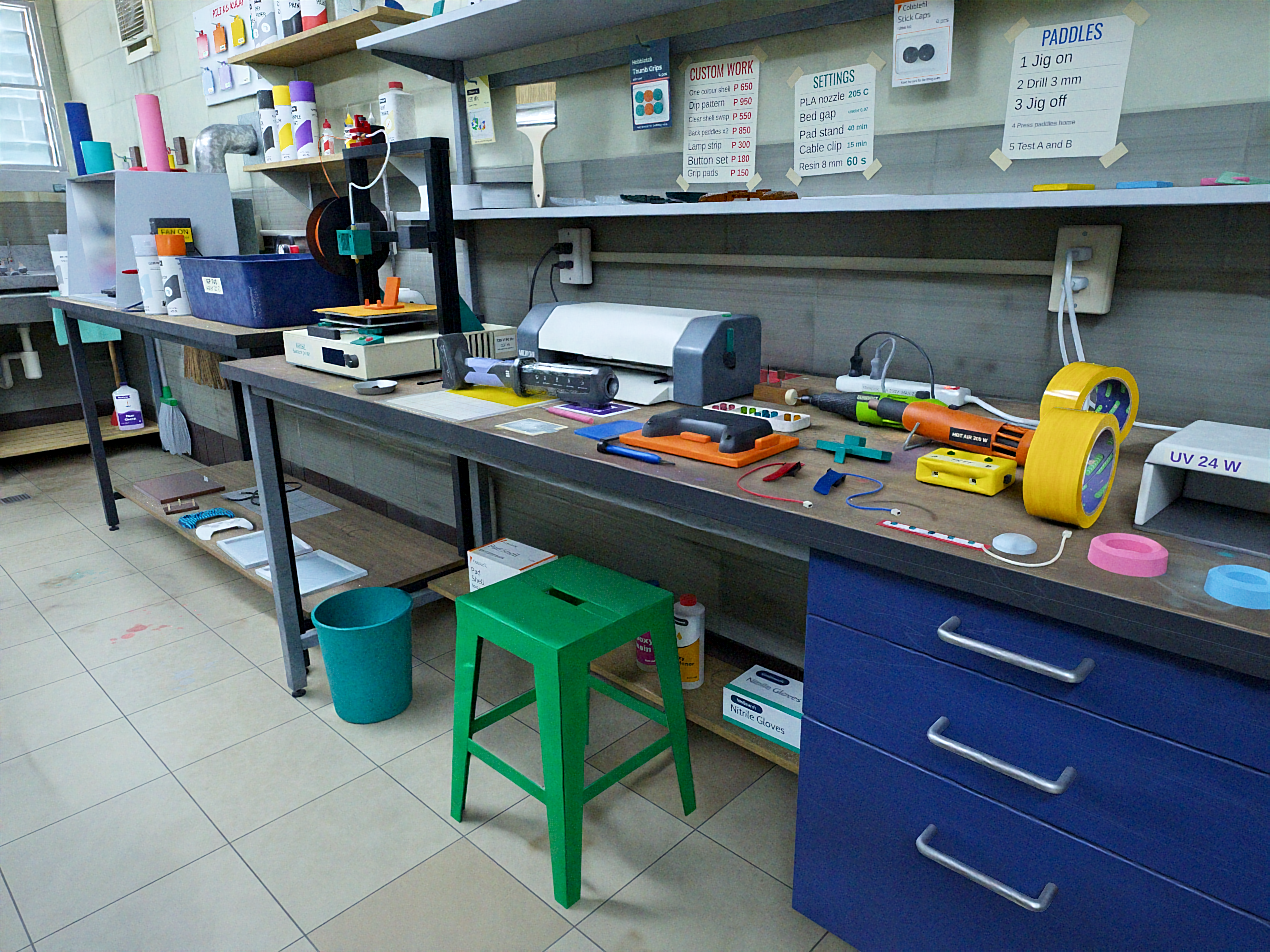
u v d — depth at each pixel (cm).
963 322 130.6
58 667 212.2
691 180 160.4
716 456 95.7
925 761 79.6
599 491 105.1
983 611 72.2
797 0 137.8
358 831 153.4
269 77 248.5
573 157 181.2
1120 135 110.7
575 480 107.9
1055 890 72.7
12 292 363.3
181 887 140.9
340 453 290.3
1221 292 106.9
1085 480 78.2
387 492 272.9
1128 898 68.9
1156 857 66.6
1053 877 73.1
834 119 137.6
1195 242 107.6
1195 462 70.3
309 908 136.2
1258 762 60.2
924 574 72.1
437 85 208.3
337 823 155.5
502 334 166.1
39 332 416.2
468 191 187.5
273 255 225.5
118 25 337.5
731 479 90.8
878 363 131.1
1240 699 60.1
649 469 94.9
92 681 205.4
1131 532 74.2
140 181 240.4
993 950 79.0
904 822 82.8
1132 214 111.7
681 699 150.8
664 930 131.1
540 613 138.0
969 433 95.0
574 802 133.7
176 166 335.1
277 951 128.2
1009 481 84.3
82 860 147.2
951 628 72.6
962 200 106.6
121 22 337.9
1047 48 114.1
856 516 79.0
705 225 160.8
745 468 94.8
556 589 161.5
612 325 137.6
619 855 146.7
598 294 185.1
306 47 224.8
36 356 387.5
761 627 173.4
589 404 125.8
